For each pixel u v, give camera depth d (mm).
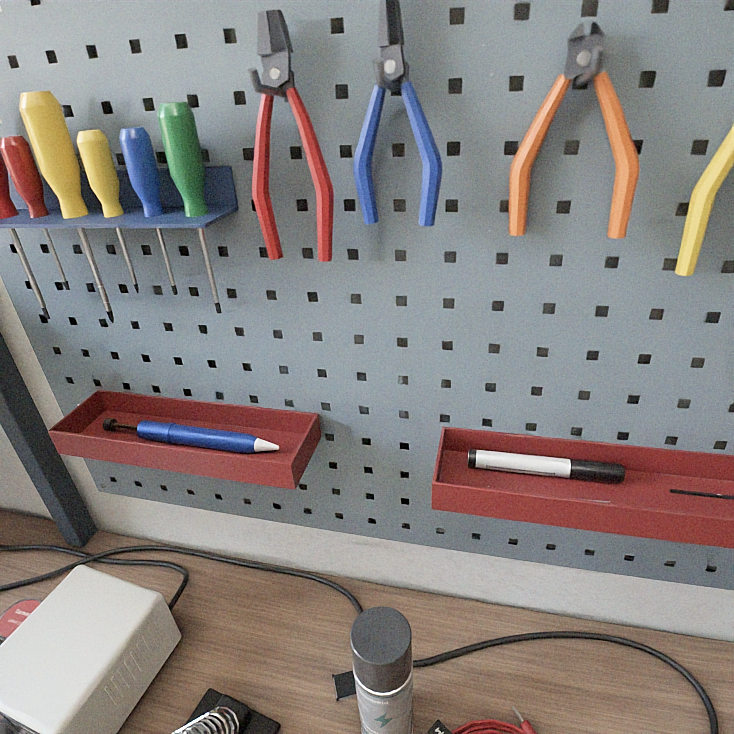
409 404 450
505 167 329
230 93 345
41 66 366
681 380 376
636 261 340
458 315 393
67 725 415
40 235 450
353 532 563
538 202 335
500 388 419
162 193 395
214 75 341
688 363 368
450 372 422
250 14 316
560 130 310
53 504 649
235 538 663
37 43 357
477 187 340
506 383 415
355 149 346
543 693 498
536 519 385
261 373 473
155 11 328
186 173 346
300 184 368
